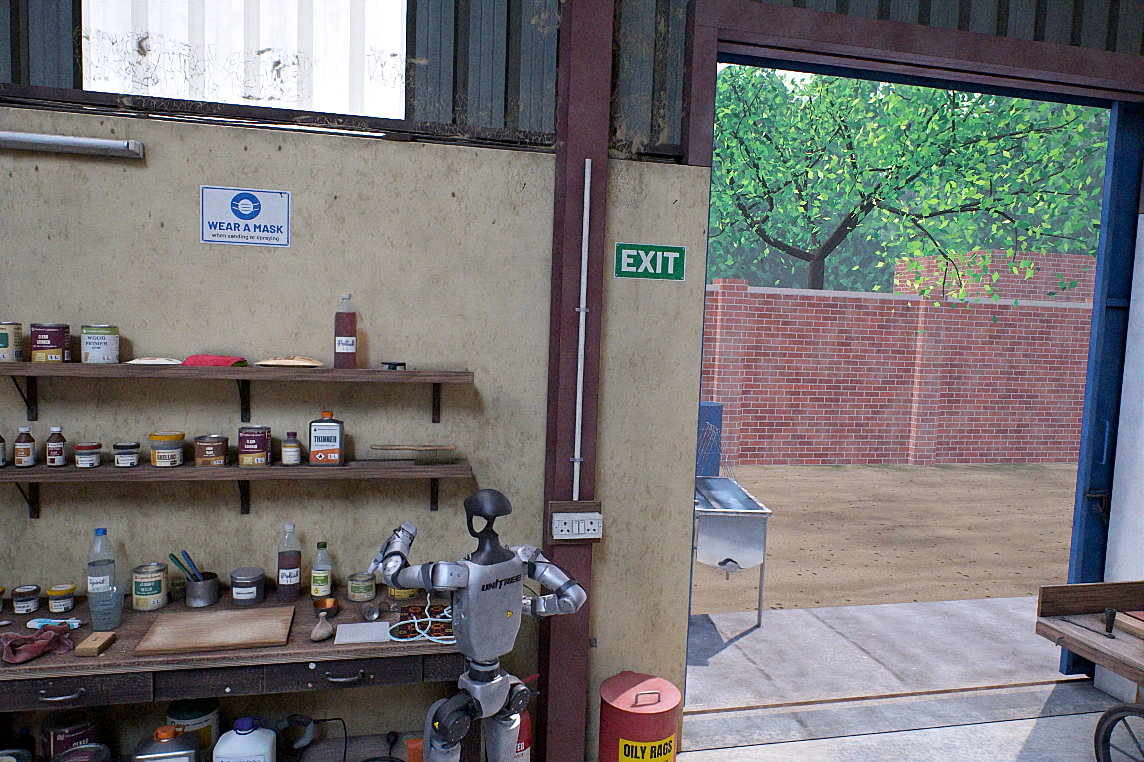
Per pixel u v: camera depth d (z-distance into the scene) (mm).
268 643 2264
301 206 2668
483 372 2860
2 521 2548
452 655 2389
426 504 2856
